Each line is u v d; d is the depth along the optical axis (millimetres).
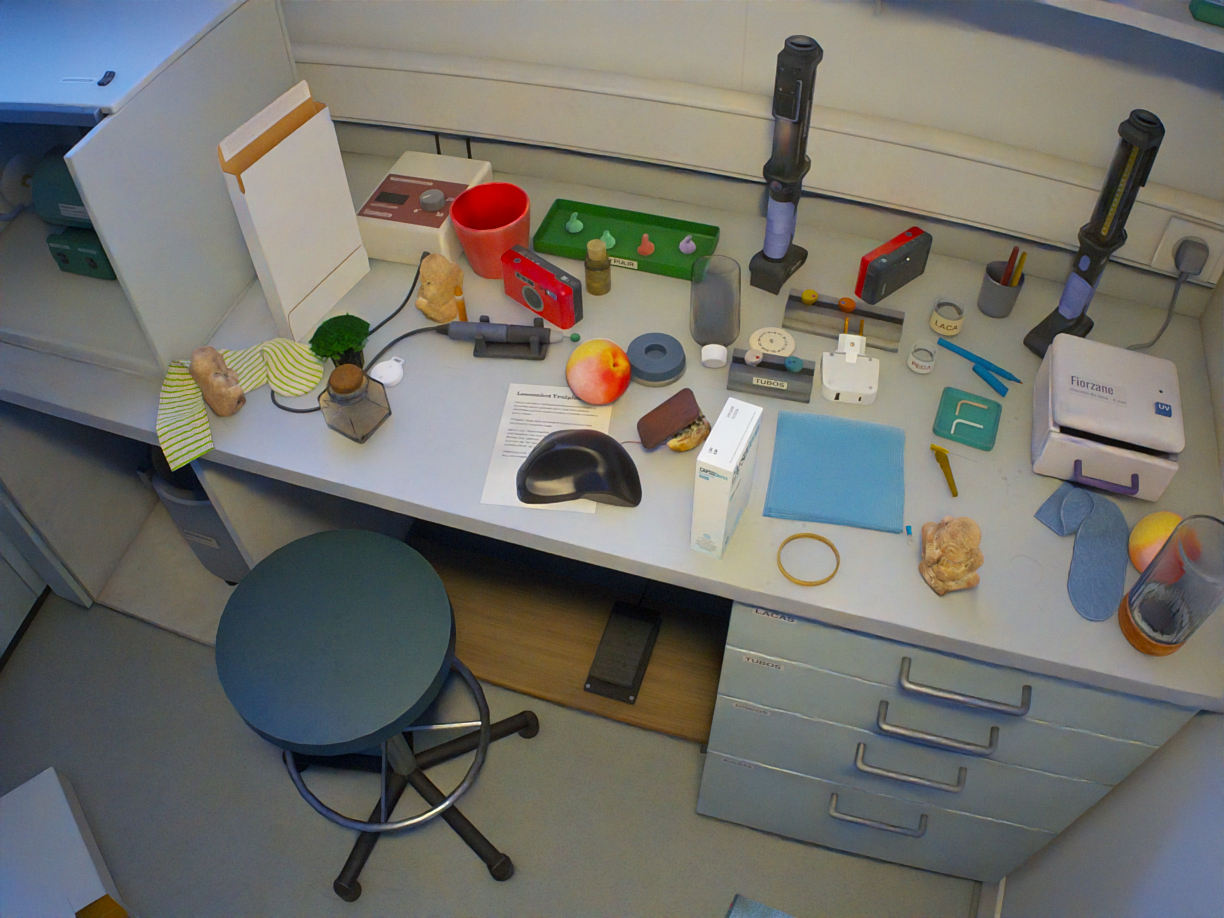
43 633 1966
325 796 1752
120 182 981
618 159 1351
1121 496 1041
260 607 1292
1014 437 1098
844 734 1217
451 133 1403
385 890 1641
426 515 1071
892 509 1032
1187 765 958
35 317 1265
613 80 1235
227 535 1746
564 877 1656
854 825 1464
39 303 1284
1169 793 984
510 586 1927
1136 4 822
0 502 1593
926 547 957
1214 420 1116
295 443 1115
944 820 1351
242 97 1152
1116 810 1130
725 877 1649
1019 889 1425
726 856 1673
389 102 1341
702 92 1212
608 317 1231
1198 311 1213
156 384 1182
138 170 1005
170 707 1862
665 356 1154
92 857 1596
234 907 1612
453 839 1702
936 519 1029
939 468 1072
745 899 1620
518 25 1237
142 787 1753
